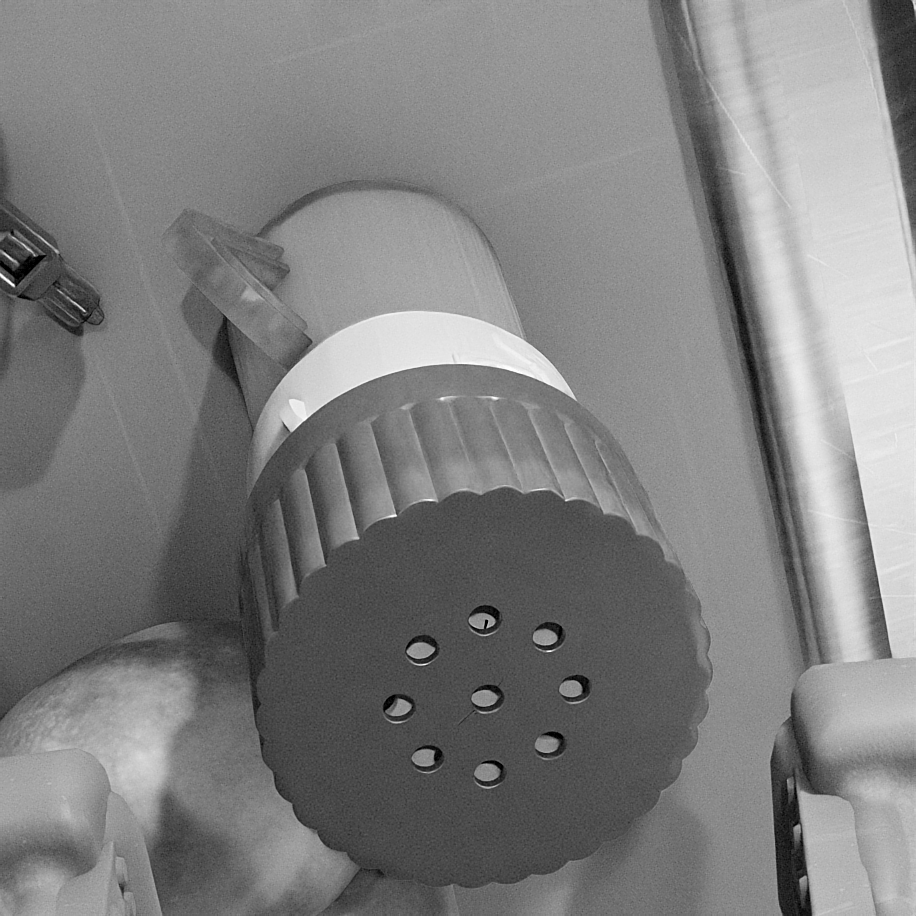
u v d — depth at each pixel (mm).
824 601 411
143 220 362
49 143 354
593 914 440
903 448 401
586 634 253
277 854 337
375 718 253
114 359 372
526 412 266
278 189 364
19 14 344
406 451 254
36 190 357
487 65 360
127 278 366
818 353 389
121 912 199
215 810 333
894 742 193
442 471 247
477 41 358
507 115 364
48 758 204
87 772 204
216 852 332
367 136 362
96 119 354
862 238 382
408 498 243
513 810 262
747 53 362
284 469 270
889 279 386
